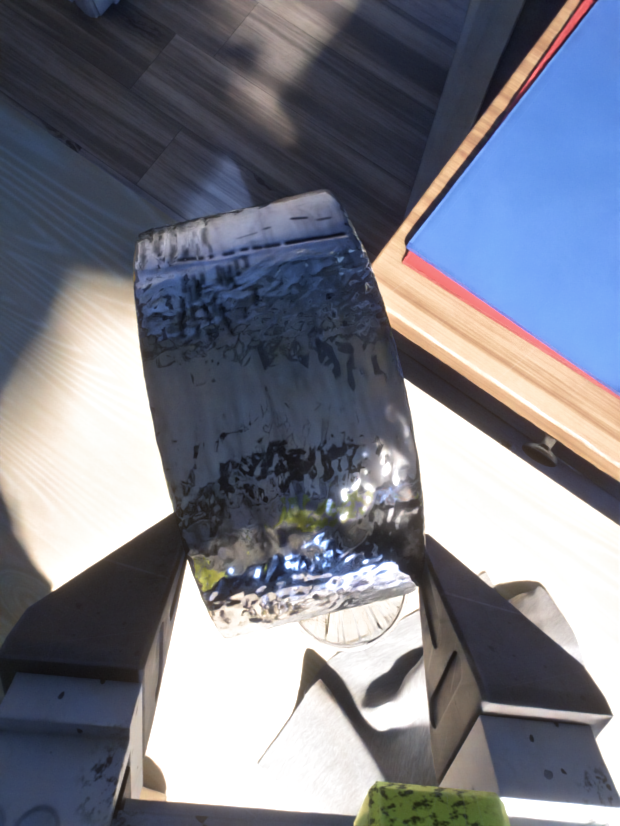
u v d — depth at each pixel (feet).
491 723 0.349
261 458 0.394
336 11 4.269
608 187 1.313
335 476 0.402
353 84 4.172
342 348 0.401
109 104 4.180
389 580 0.470
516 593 1.137
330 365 0.398
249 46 4.236
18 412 1.213
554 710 0.349
